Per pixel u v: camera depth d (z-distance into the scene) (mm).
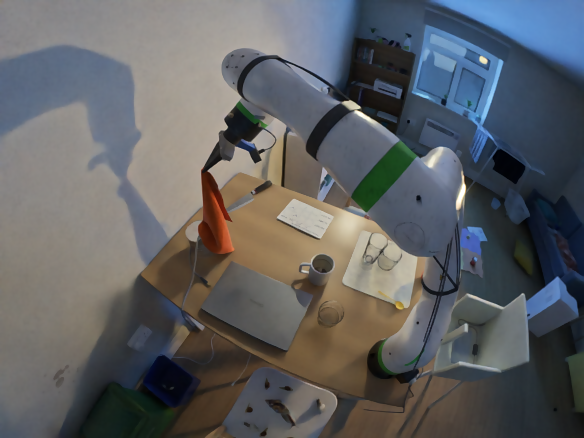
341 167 318
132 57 420
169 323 1075
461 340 769
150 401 765
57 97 271
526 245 1909
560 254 1246
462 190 316
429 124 2684
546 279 1332
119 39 345
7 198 217
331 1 1279
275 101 356
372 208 315
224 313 695
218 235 777
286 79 343
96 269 564
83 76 313
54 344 368
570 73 737
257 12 752
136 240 730
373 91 2846
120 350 716
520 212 2037
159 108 617
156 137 661
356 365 607
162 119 651
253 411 676
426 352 410
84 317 517
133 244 719
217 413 928
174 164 796
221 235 782
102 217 553
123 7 286
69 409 364
